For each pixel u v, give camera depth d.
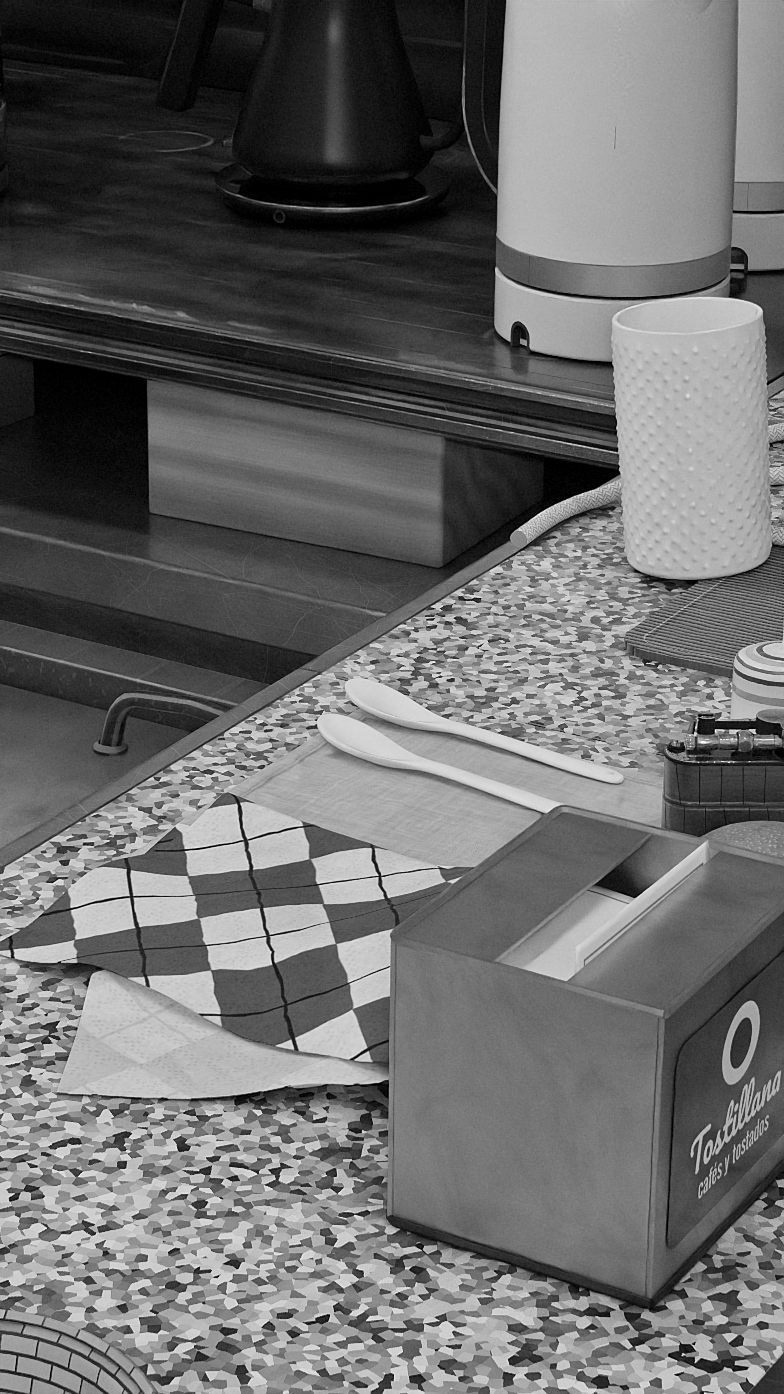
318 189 2.170
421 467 2.007
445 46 2.442
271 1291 0.997
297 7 2.149
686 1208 0.998
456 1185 1.013
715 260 1.900
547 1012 0.973
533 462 2.121
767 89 2.034
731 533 1.540
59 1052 1.132
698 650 1.468
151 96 2.530
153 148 2.373
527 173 1.878
